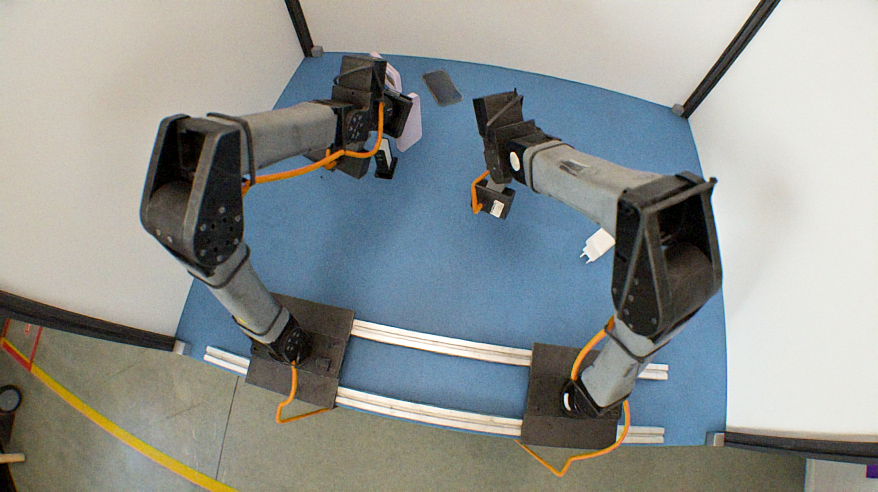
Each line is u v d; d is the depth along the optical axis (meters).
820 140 0.392
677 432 0.537
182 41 0.469
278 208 0.716
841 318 0.329
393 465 1.186
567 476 1.164
